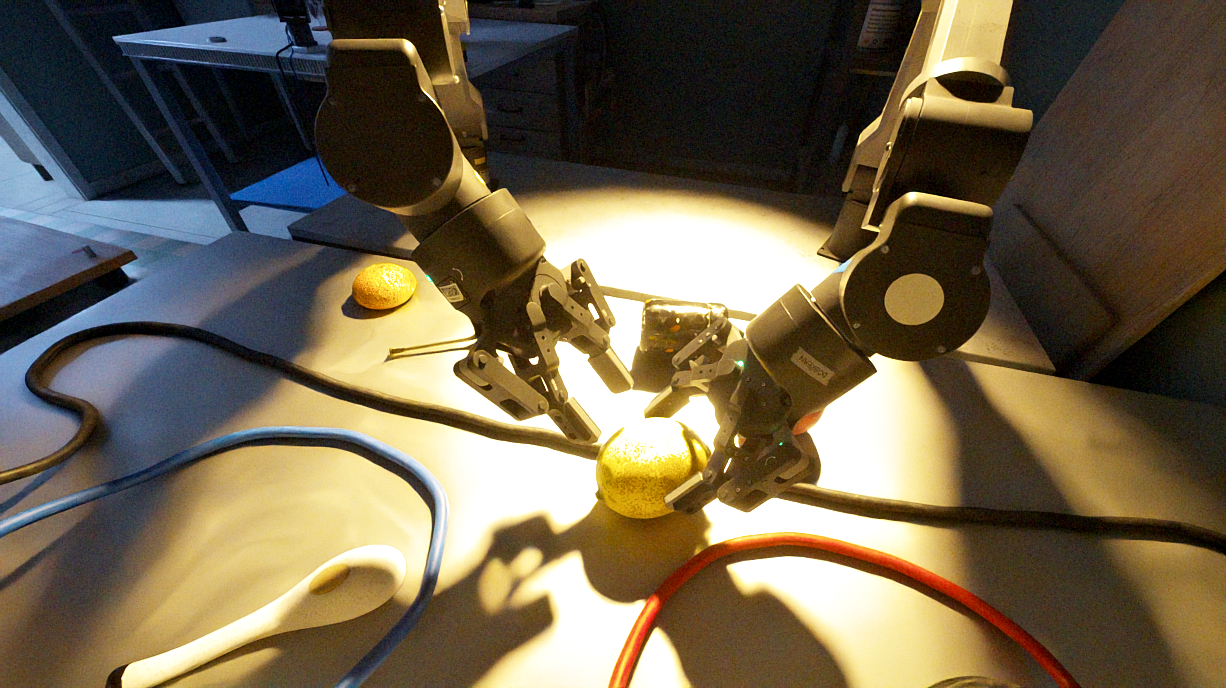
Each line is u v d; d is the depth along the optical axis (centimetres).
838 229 68.2
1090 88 77.5
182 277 59.9
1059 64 91.8
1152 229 59.8
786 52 252.3
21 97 216.7
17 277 57.9
